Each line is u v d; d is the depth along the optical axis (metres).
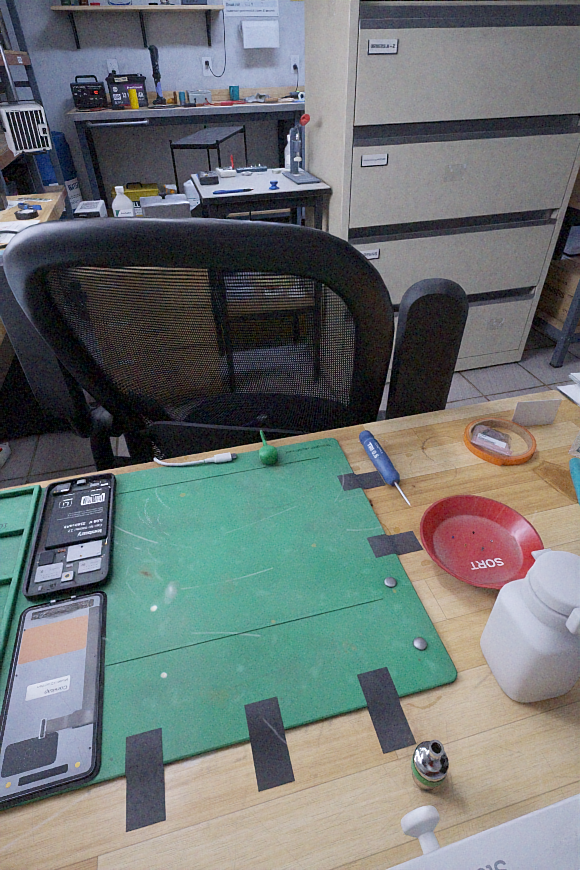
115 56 3.563
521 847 0.224
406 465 0.549
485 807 0.299
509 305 2.063
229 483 0.526
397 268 1.828
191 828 0.294
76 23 3.407
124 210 1.880
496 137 1.635
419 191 1.677
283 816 0.298
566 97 1.616
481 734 0.331
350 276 0.464
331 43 1.491
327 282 0.471
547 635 0.304
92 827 0.295
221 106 3.385
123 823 0.296
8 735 0.331
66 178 3.551
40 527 0.475
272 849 0.285
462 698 0.350
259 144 4.137
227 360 0.592
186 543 0.462
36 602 0.415
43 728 0.333
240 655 0.374
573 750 0.322
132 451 0.862
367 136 1.563
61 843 0.289
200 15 3.549
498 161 1.685
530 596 0.309
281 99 3.589
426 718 0.340
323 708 0.342
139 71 3.649
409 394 0.629
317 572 0.433
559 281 2.191
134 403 0.762
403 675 0.359
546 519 0.482
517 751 0.323
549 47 1.513
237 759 0.322
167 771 0.318
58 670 0.366
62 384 0.721
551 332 2.216
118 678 0.362
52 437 1.898
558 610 0.294
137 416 0.816
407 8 1.390
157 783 0.312
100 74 3.602
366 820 0.295
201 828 0.294
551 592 0.294
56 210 1.546
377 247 1.758
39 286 0.534
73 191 3.633
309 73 1.723
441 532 0.455
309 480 0.527
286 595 0.415
